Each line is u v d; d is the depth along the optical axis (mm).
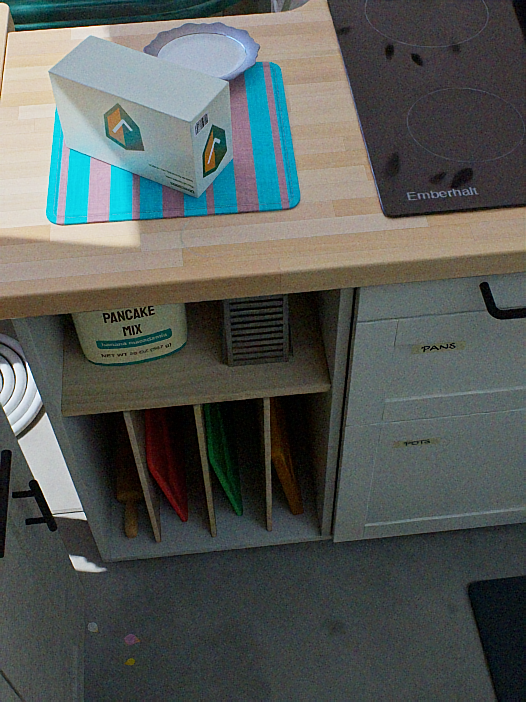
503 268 1057
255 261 1032
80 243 1054
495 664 1648
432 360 1253
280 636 1698
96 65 1065
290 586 1757
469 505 1627
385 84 1219
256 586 1758
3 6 1357
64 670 1430
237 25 1318
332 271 1029
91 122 1088
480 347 1240
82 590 1627
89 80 1048
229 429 1765
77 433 1423
